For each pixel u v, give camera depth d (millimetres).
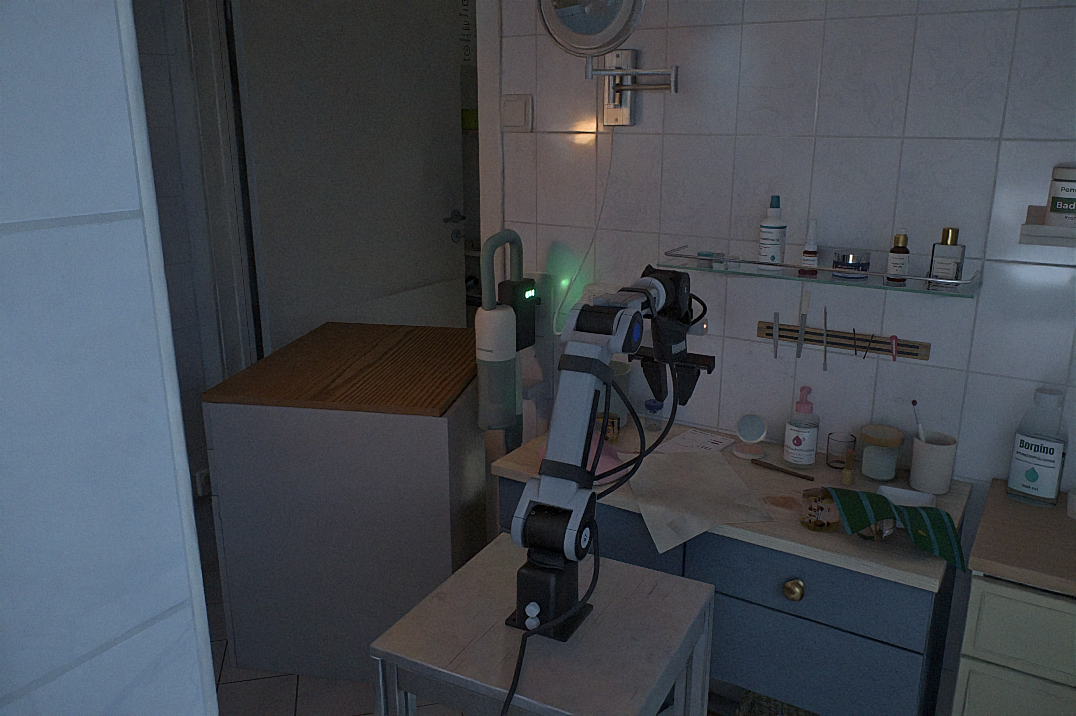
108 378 390
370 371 2292
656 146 1746
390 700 1087
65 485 380
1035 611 1238
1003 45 1387
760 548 1400
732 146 1662
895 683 1330
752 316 1721
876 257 1567
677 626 1118
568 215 1894
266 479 2142
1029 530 1347
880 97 1502
